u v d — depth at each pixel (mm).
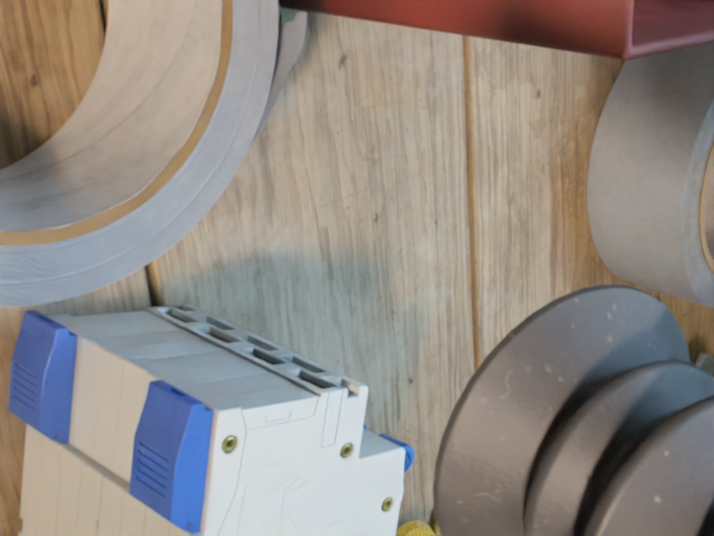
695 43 238
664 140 396
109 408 241
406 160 340
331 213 322
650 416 71
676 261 408
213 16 225
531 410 73
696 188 397
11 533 267
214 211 289
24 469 264
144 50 243
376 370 355
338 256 328
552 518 70
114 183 224
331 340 335
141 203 220
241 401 225
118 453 240
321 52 303
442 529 76
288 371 248
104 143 238
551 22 228
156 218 224
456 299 377
